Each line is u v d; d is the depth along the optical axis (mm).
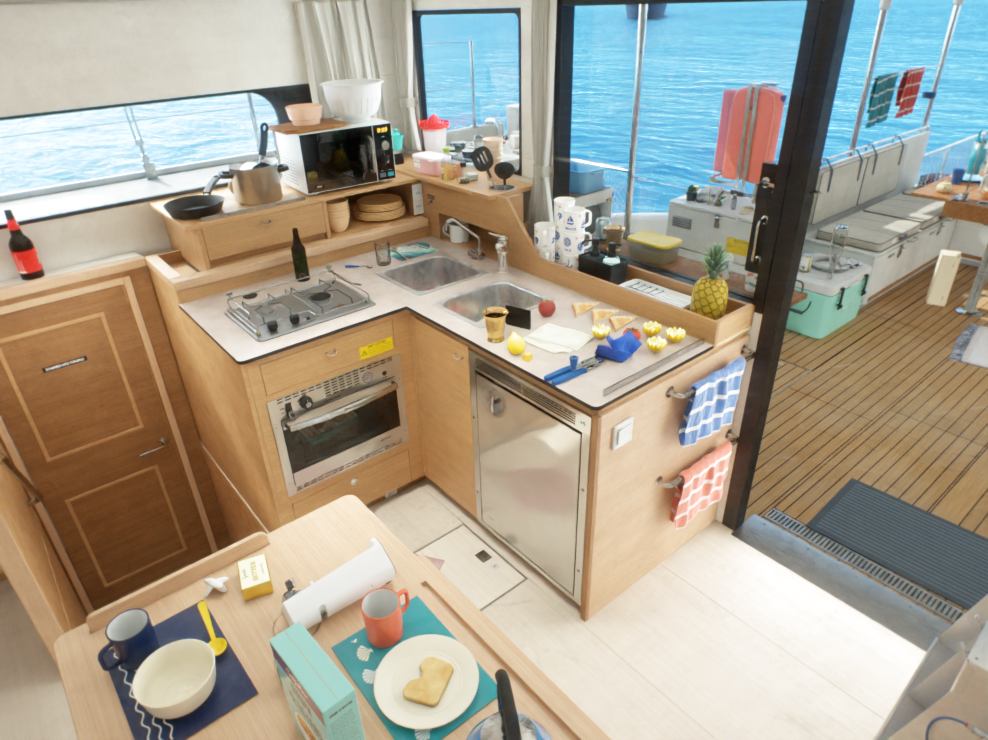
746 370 2333
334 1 3012
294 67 3049
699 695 2019
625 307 2369
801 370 3732
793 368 3755
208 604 1436
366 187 2967
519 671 1268
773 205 2045
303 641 1061
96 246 2798
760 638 2190
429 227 3199
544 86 2576
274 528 2597
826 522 2649
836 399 3452
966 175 4496
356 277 2757
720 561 2494
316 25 2994
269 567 1526
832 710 1960
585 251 2742
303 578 1494
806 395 3496
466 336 2235
